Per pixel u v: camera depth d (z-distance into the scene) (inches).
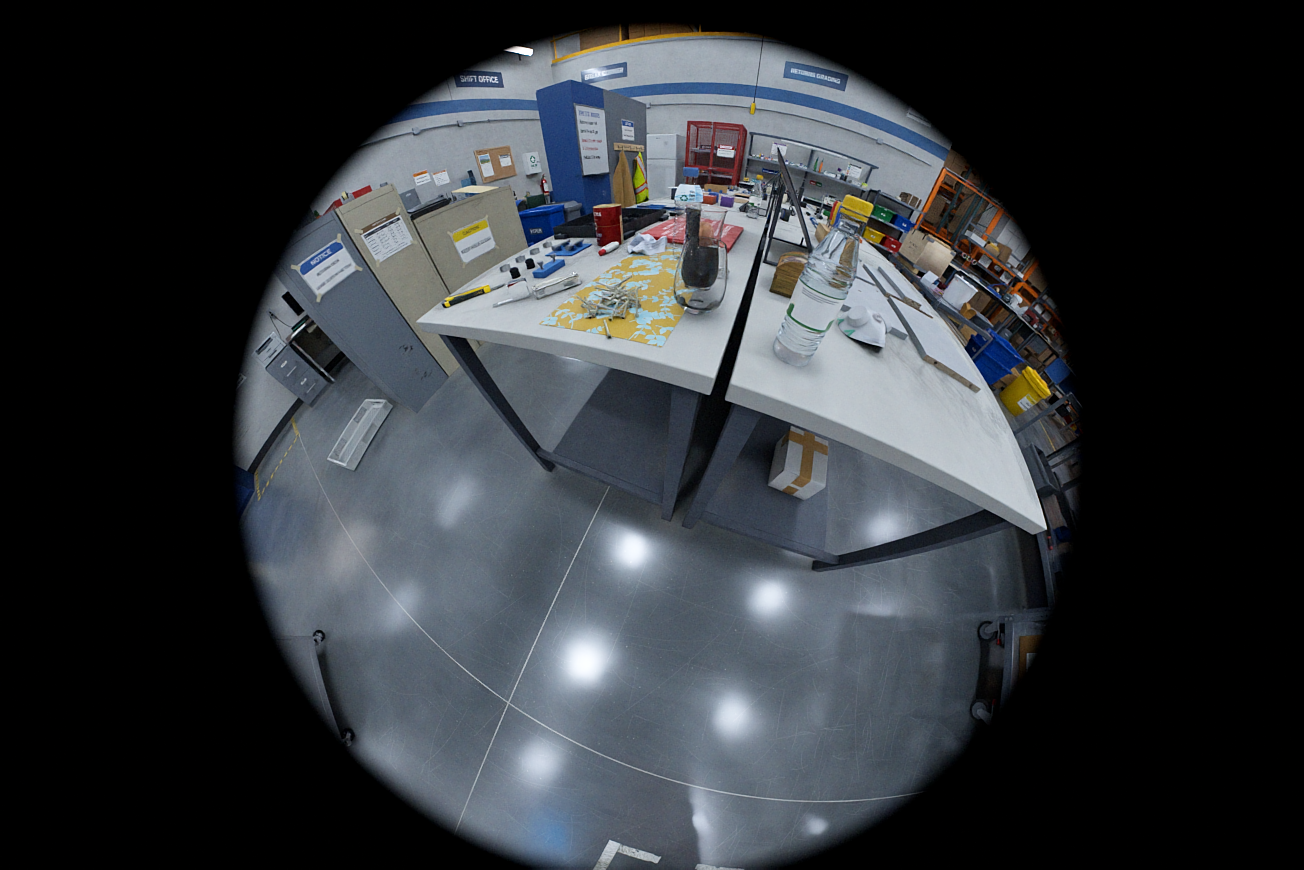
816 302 9.00
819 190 115.01
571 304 15.40
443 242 41.37
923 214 79.97
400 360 44.65
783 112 78.68
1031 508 7.53
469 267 52.01
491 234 52.53
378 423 51.44
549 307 15.39
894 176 80.45
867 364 13.09
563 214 74.24
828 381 11.91
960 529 13.47
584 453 39.15
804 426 11.75
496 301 16.64
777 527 33.34
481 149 84.69
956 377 13.52
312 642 19.66
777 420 43.09
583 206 80.57
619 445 39.96
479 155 86.72
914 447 9.86
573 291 16.59
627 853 13.47
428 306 46.26
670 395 45.50
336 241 19.39
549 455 38.89
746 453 39.48
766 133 95.56
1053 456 32.58
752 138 100.86
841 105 59.94
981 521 11.55
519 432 33.90
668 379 12.95
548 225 73.01
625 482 36.76
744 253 22.50
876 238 111.03
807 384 11.68
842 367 12.67
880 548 23.31
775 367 12.22
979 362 61.68
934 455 9.63
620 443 40.15
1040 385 45.07
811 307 9.32
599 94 47.51
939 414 11.27
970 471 9.11
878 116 54.44
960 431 10.64
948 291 57.24
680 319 14.27
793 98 68.54
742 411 13.75
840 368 12.60
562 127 51.59
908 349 14.93
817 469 31.53
